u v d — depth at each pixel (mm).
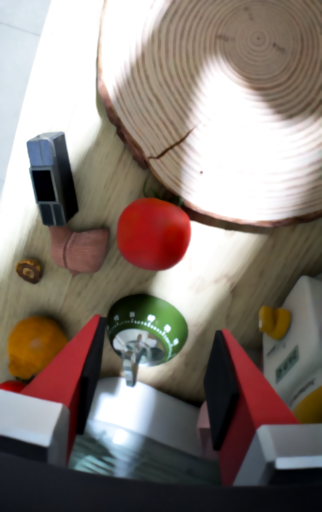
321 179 238
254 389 74
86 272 338
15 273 408
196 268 326
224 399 81
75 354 87
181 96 255
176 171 276
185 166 272
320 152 233
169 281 341
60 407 61
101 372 421
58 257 336
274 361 247
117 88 269
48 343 369
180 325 333
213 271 321
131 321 330
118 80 267
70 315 402
